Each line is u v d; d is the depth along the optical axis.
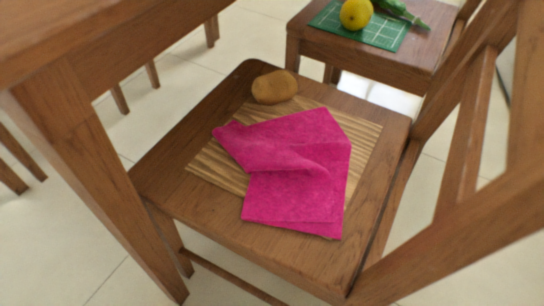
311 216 0.479
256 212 0.480
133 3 0.271
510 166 0.226
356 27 0.789
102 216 0.441
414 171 1.120
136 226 0.490
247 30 1.668
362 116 0.630
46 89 0.279
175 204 0.490
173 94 1.328
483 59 0.430
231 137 0.565
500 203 0.201
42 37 0.218
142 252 0.537
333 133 0.592
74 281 0.841
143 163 0.537
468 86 0.433
